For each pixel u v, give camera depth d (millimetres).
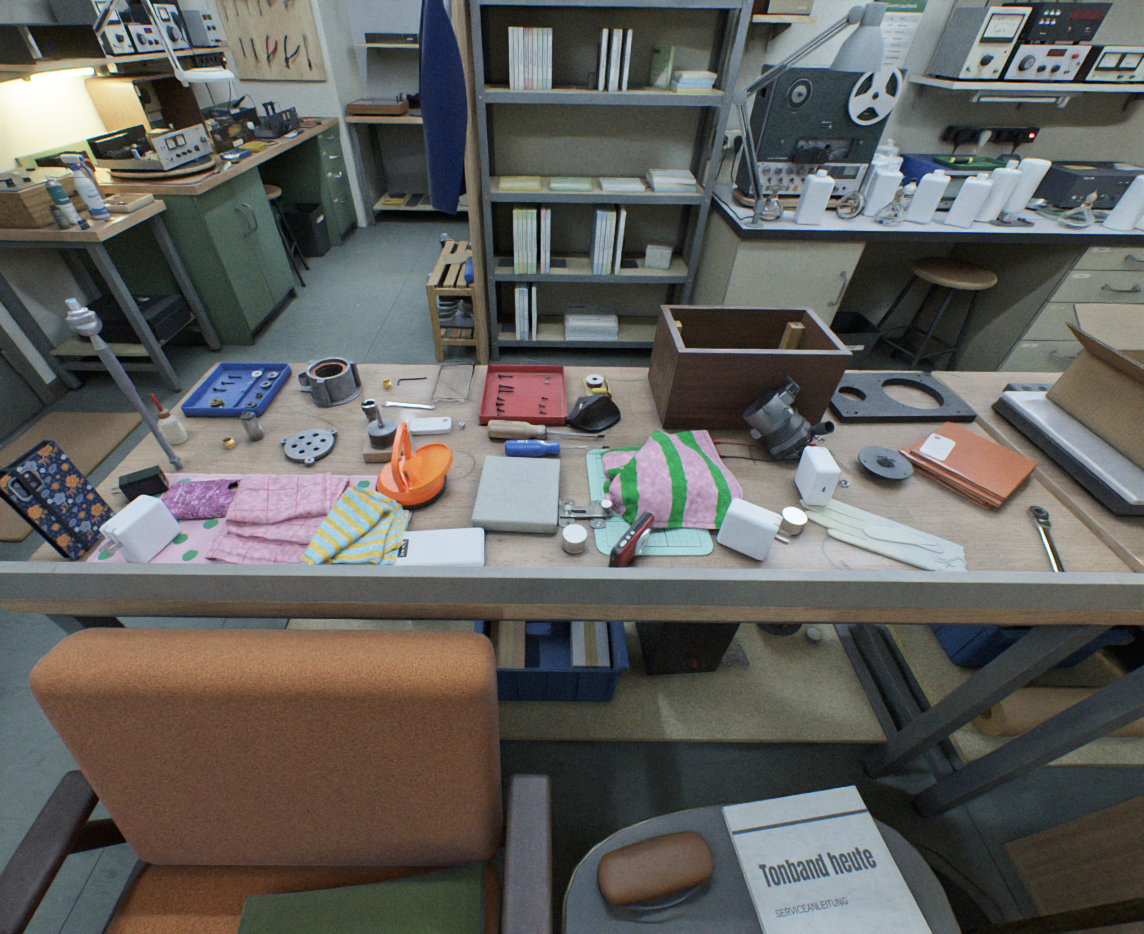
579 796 1192
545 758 1253
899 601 659
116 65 2362
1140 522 791
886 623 734
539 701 1220
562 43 2053
